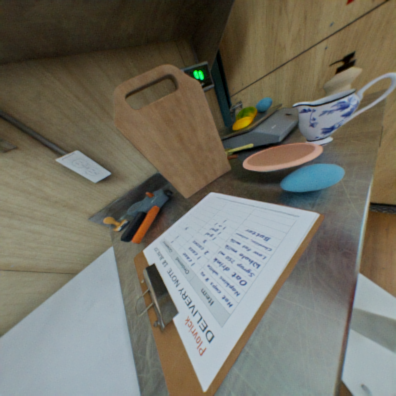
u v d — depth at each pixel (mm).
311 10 353
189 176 323
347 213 147
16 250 336
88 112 345
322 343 88
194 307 137
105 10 249
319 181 162
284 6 369
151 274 193
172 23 360
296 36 400
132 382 142
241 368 95
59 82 297
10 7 186
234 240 181
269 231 169
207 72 455
